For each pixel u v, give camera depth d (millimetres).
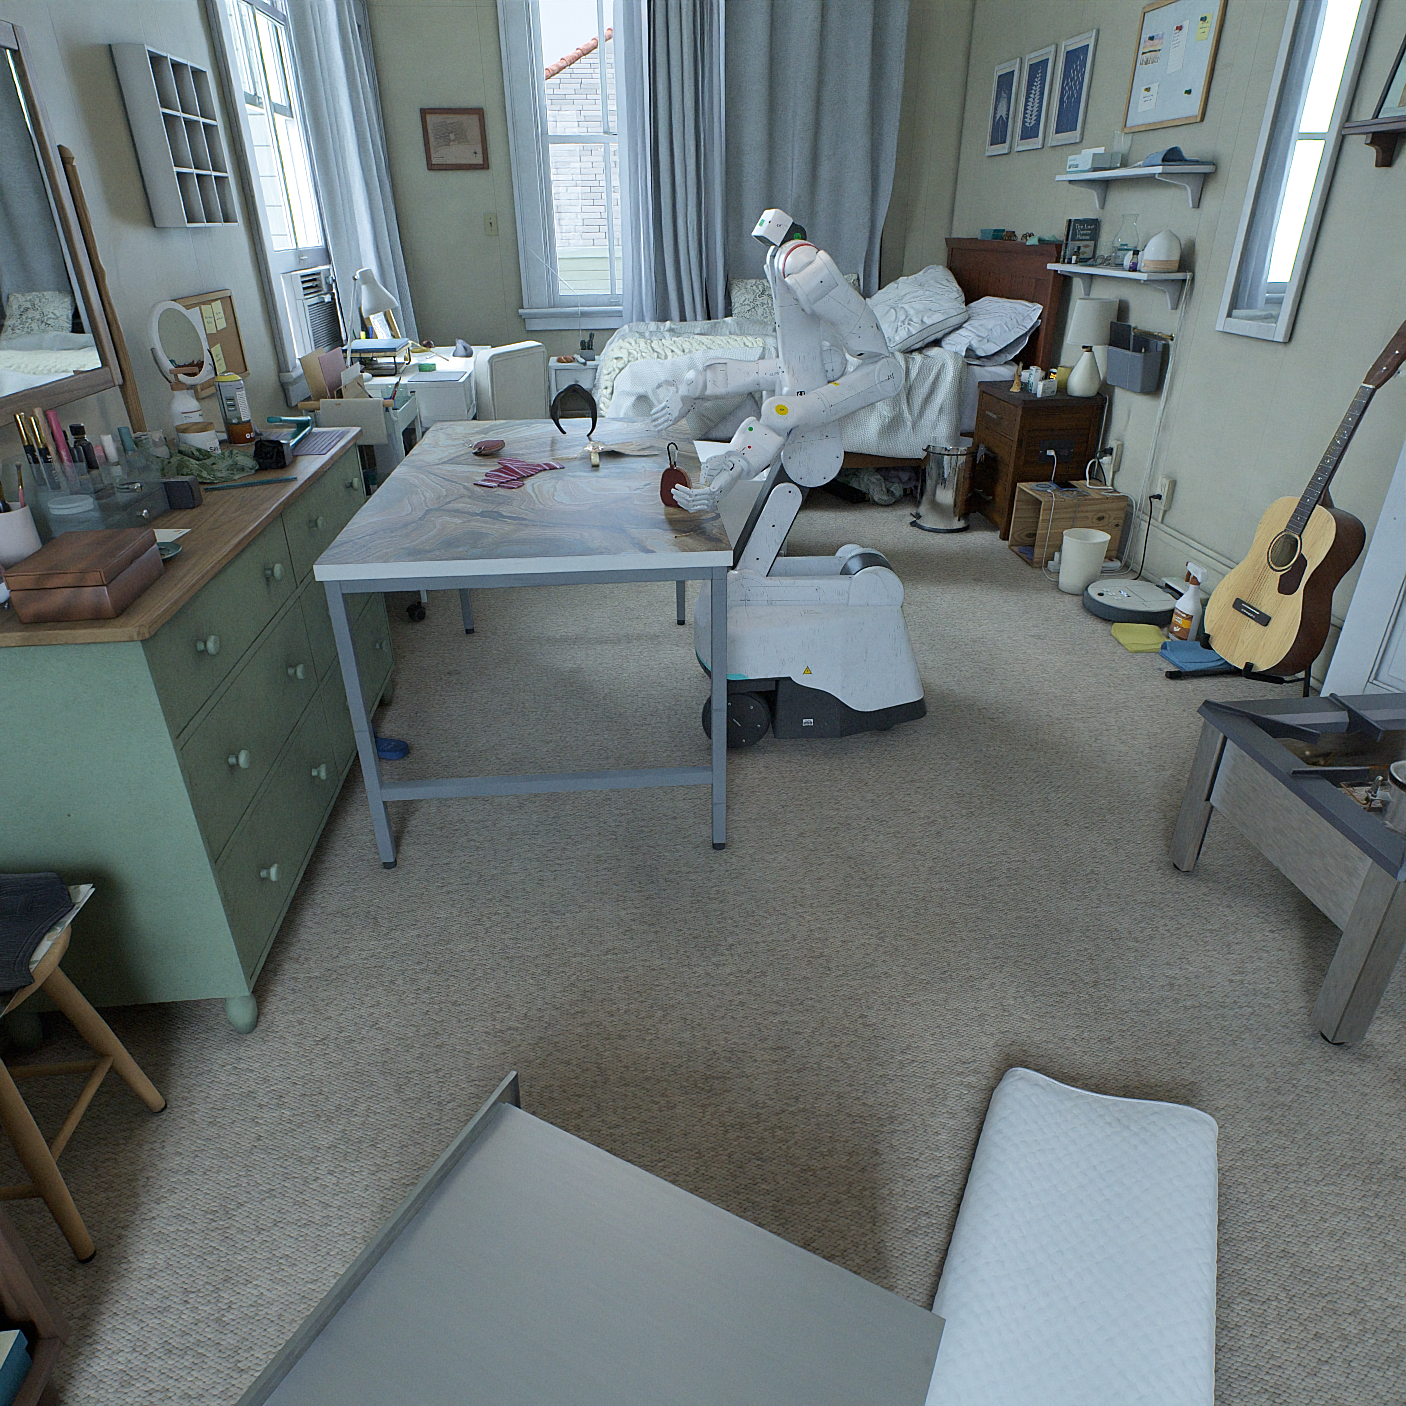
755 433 2002
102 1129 1537
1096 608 3398
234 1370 1213
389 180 5249
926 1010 1748
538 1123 1014
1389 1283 1296
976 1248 1269
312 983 1826
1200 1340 1130
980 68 5143
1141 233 3717
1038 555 3892
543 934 1944
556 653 3196
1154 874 2099
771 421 2010
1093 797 2378
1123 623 3272
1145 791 2400
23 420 1563
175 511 1829
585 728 2725
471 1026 1725
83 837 1472
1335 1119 1530
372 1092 1597
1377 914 1532
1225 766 1939
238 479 2051
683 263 5420
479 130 5199
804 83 5167
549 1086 1604
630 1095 1586
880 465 4575
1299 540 2578
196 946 1589
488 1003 1775
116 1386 1197
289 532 1988
